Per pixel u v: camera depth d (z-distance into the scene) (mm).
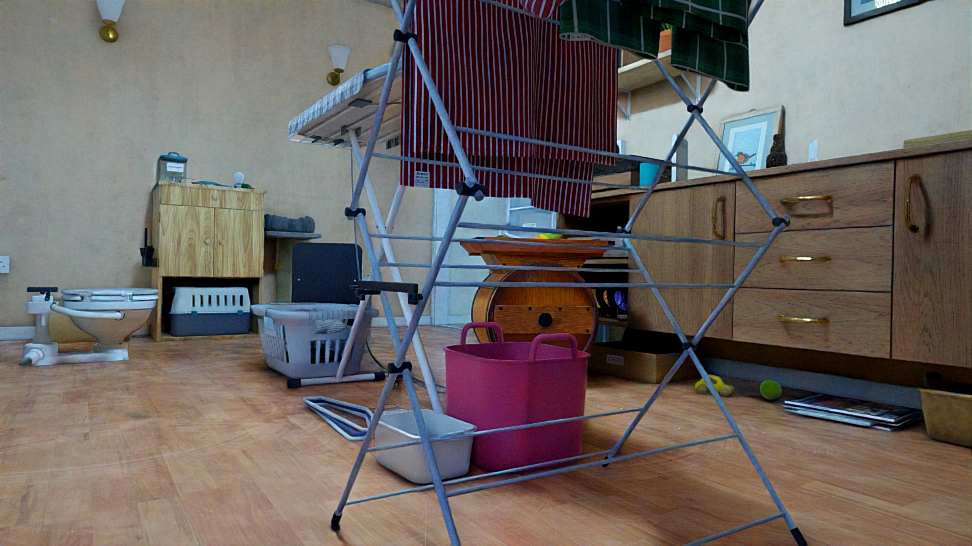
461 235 4763
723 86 2538
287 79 4021
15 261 3267
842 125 2140
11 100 3249
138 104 3562
